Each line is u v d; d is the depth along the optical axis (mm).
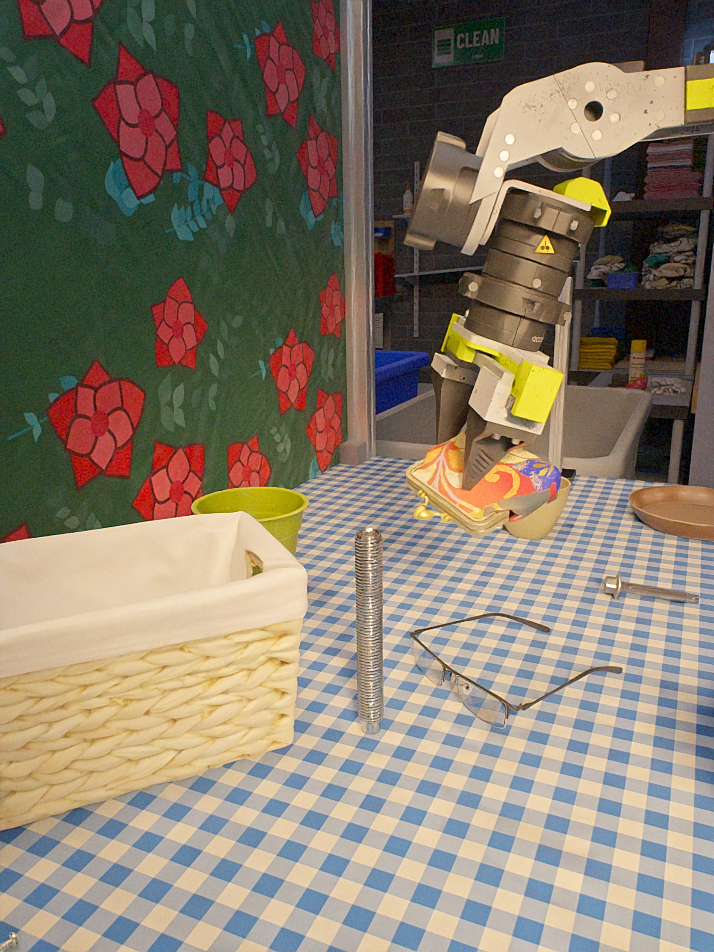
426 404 2015
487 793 507
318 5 1132
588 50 4765
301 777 525
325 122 1186
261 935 402
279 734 548
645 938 397
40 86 687
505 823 479
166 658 487
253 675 521
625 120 464
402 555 922
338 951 392
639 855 452
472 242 498
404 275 5369
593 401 2111
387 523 1037
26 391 706
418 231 502
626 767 531
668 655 680
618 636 716
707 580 838
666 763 534
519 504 525
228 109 951
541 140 468
